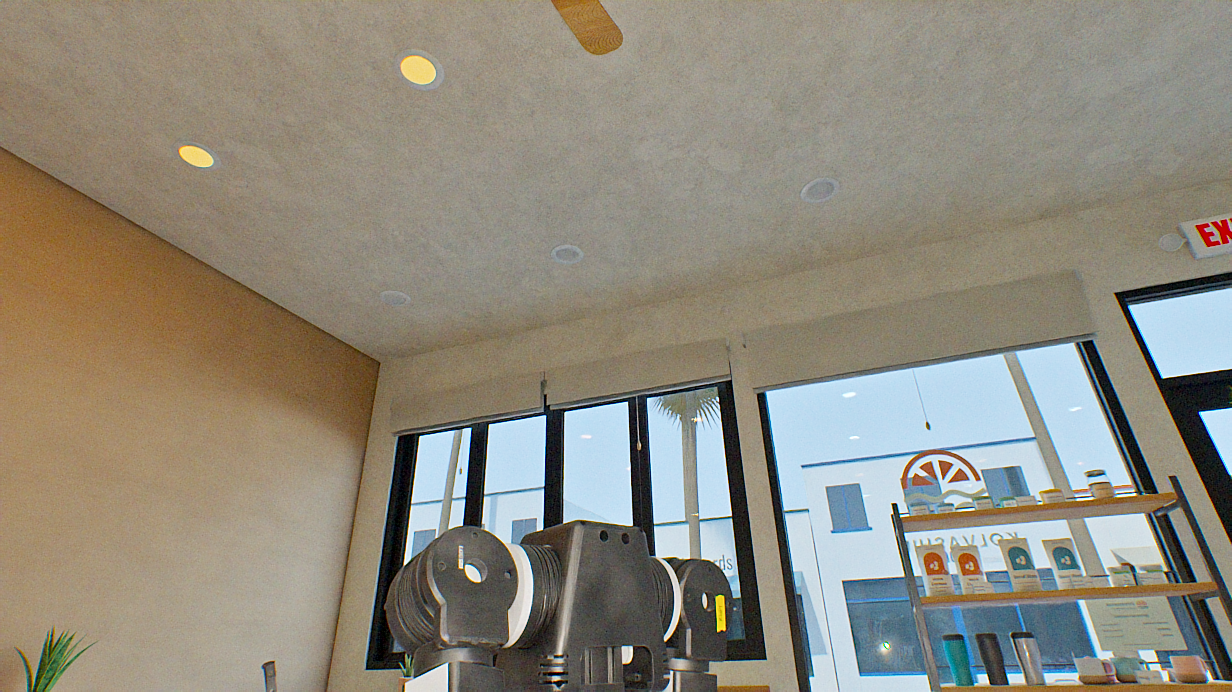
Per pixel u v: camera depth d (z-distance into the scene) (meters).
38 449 2.512
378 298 3.744
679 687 0.689
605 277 3.601
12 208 2.586
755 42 2.240
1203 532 2.460
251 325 3.569
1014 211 3.152
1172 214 2.998
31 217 2.644
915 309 3.190
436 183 2.857
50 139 2.562
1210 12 2.180
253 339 3.563
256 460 3.432
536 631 0.598
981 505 2.547
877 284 3.396
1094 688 2.140
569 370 3.816
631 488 3.497
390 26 2.147
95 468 2.689
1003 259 3.203
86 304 2.780
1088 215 3.140
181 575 2.941
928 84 2.427
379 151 2.670
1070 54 2.321
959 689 2.273
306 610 3.549
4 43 2.167
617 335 3.880
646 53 2.270
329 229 3.139
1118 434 2.735
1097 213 3.128
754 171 2.841
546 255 3.390
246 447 3.390
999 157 2.800
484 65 2.298
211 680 2.978
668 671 0.645
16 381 2.487
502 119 2.529
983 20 2.185
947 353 3.040
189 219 3.041
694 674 0.705
